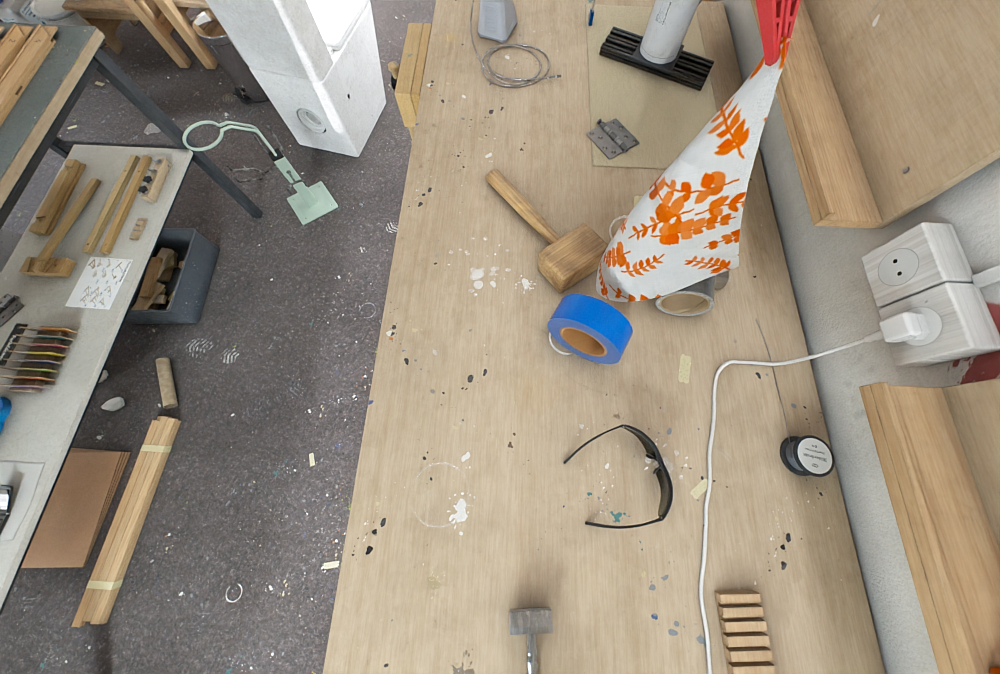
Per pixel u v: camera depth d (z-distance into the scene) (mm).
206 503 1357
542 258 636
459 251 698
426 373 618
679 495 562
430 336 640
